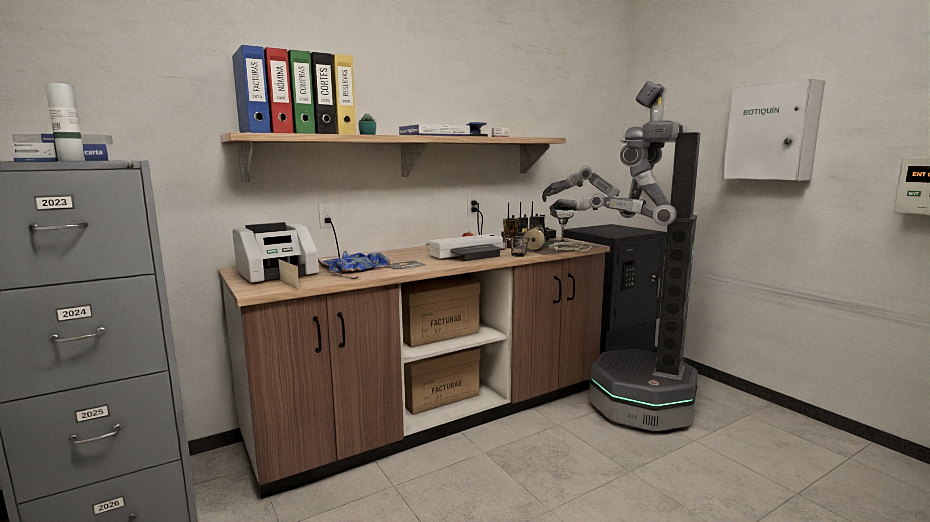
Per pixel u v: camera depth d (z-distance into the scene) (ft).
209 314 7.307
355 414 6.808
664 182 10.341
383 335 6.816
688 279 7.795
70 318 4.751
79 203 4.638
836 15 7.494
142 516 5.401
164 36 6.436
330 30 7.480
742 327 9.290
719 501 6.423
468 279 8.262
